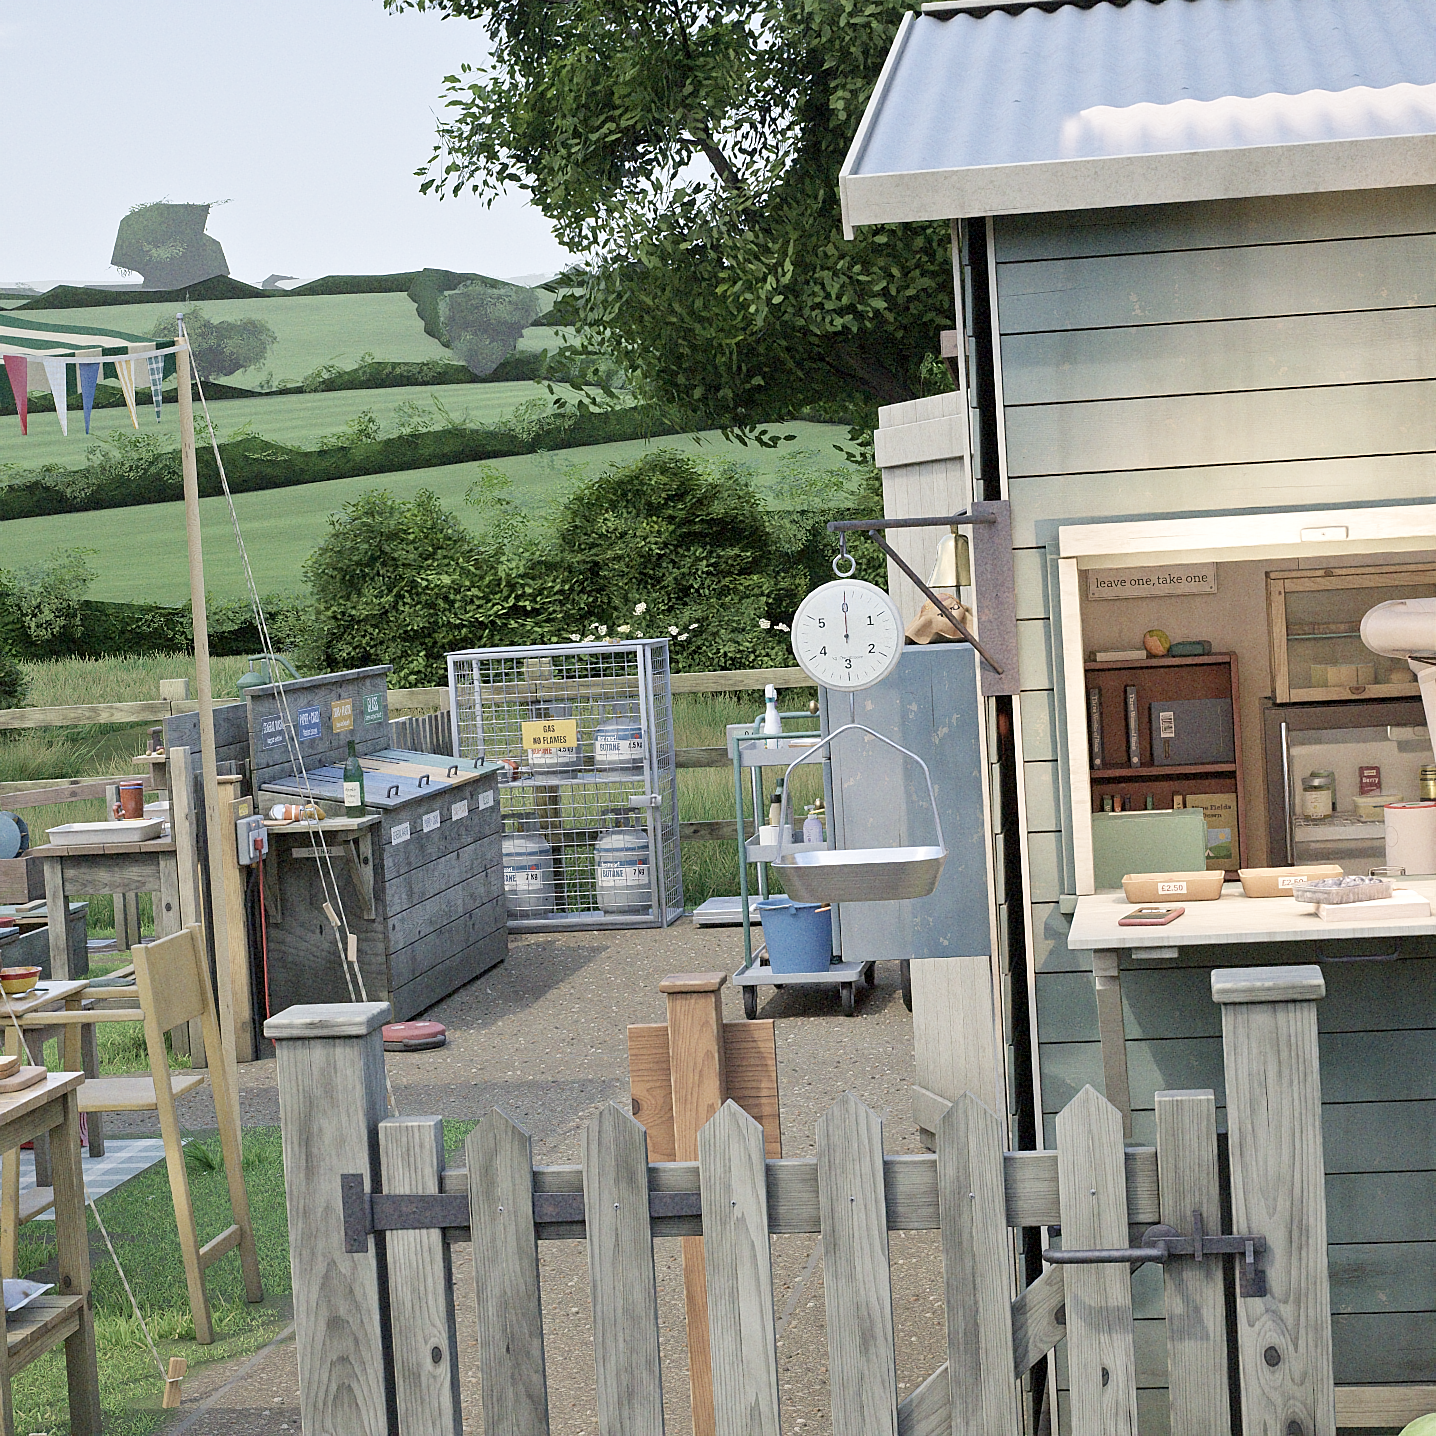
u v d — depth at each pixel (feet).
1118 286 17.320
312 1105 11.520
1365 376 17.148
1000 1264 11.166
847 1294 11.253
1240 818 26.429
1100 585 27.249
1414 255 17.080
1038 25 21.499
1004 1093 17.634
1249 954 17.419
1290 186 16.707
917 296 90.650
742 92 89.864
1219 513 17.308
